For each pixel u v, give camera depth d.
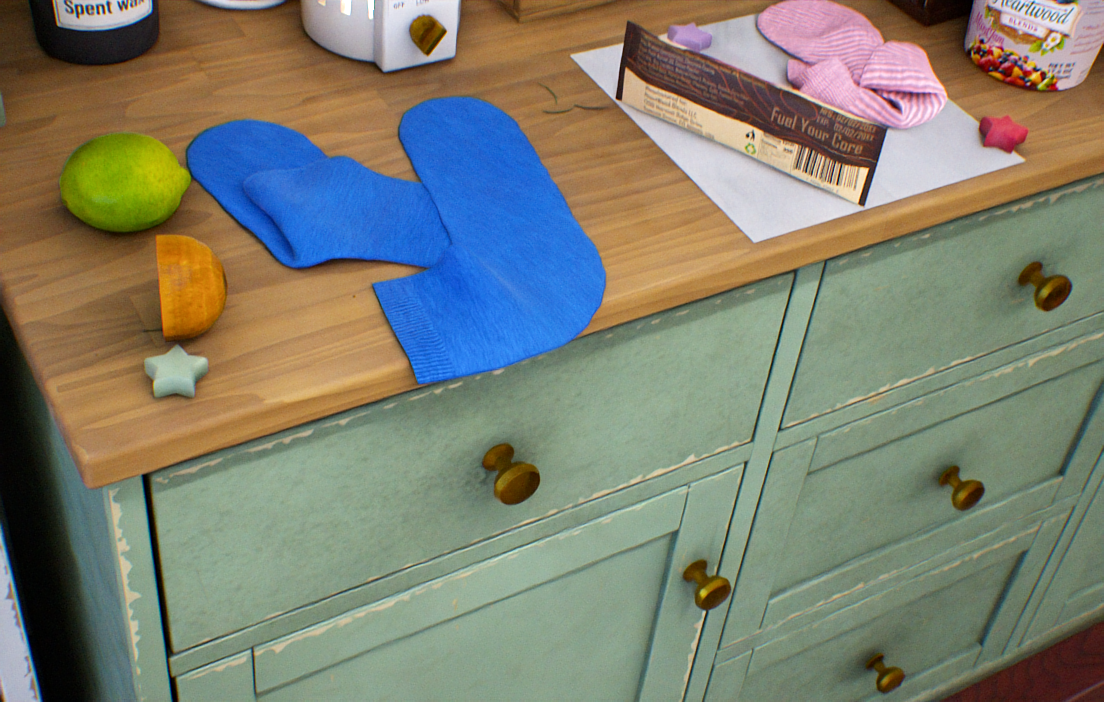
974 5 1.108
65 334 0.813
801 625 1.349
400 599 1.003
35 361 0.800
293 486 0.873
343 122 0.982
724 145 1.006
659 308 0.908
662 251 0.918
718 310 0.976
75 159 0.846
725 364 1.020
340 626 0.987
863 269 1.031
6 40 1.012
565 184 0.958
